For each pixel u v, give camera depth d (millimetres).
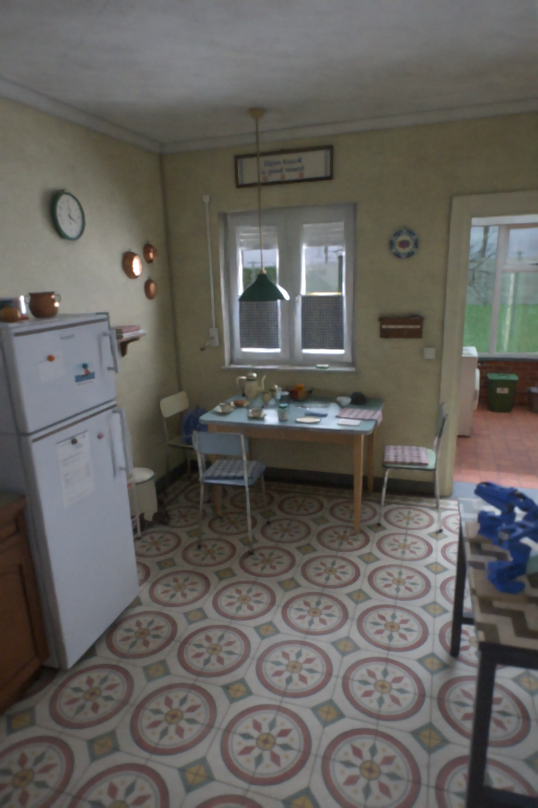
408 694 2172
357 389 4000
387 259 3672
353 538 3422
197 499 4083
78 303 3203
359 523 3459
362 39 2215
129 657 2435
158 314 4107
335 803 1742
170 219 4113
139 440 3949
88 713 2133
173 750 1955
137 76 2547
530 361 6185
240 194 3881
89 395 2339
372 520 3653
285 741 1976
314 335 4091
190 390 4479
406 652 2406
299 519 3704
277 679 2275
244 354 4344
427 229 3537
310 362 4199
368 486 4060
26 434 2035
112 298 3528
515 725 2010
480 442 5140
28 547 2128
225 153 3834
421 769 1849
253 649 2458
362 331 3867
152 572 3115
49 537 2146
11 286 2702
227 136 3743
